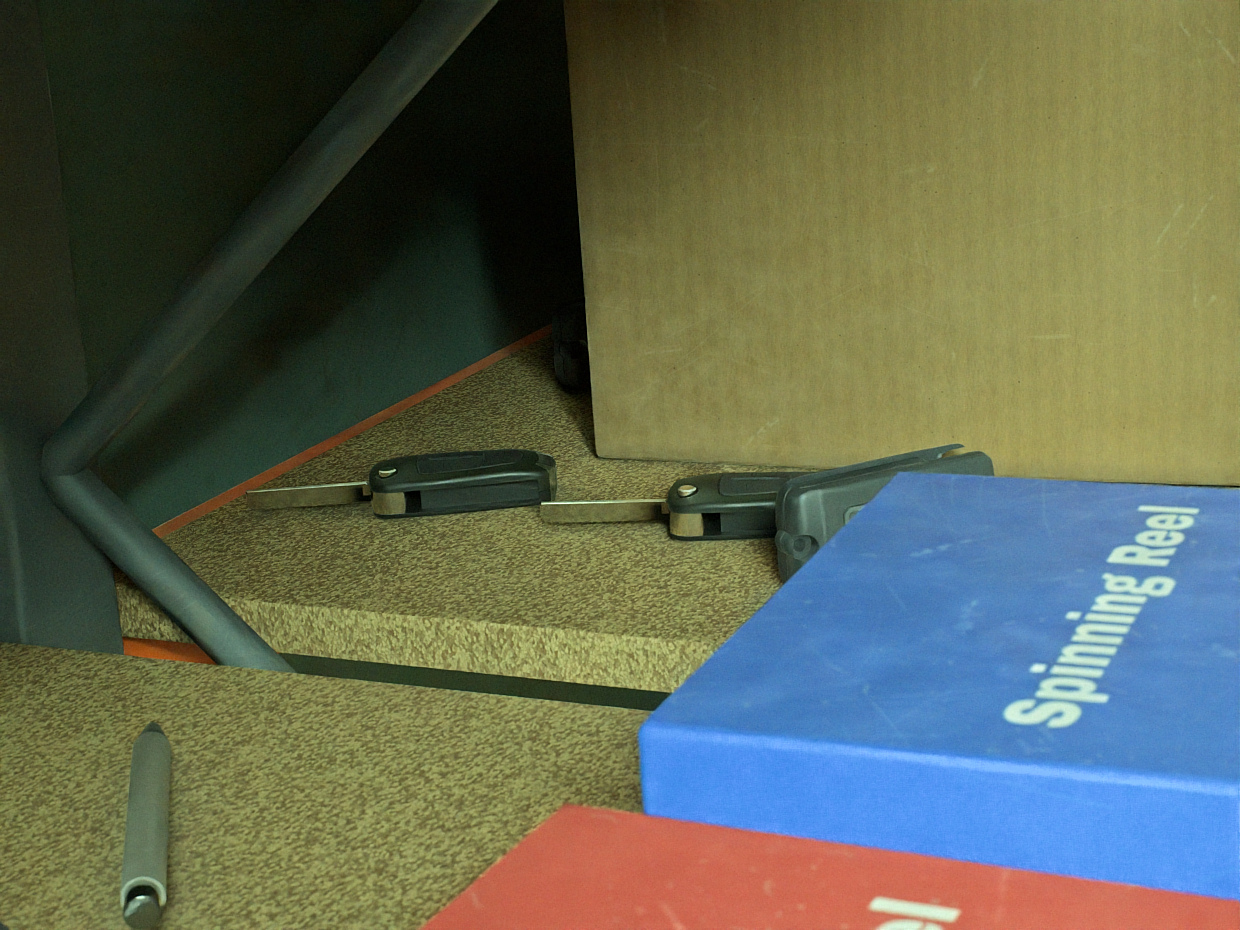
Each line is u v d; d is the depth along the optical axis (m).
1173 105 0.788
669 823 0.359
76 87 0.869
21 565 0.746
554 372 1.056
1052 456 0.839
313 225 1.024
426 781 0.620
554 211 1.242
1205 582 0.448
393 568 0.797
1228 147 0.785
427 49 0.653
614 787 0.608
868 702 0.401
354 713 0.671
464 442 0.950
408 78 0.659
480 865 0.569
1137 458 0.828
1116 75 0.792
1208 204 0.793
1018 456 0.844
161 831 0.572
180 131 0.930
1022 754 0.375
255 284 0.985
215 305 0.708
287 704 0.681
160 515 0.932
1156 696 0.395
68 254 0.759
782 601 0.453
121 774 0.639
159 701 0.690
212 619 0.742
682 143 0.861
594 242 0.886
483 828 0.589
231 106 0.962
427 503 0.855
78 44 0.869
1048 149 0.808
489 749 0.638
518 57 1.194
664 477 0.882
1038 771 0.372
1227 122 0.783
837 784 0.387
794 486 0.732
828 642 0.430
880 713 0.396
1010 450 0.845
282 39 0.994
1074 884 0.330
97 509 0.749
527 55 1.203
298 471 0.924
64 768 0.645
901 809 0.383
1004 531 0.486
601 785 0.610
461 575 0.785
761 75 0.841
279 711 0.676
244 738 0.658
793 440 0.877
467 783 0.617
